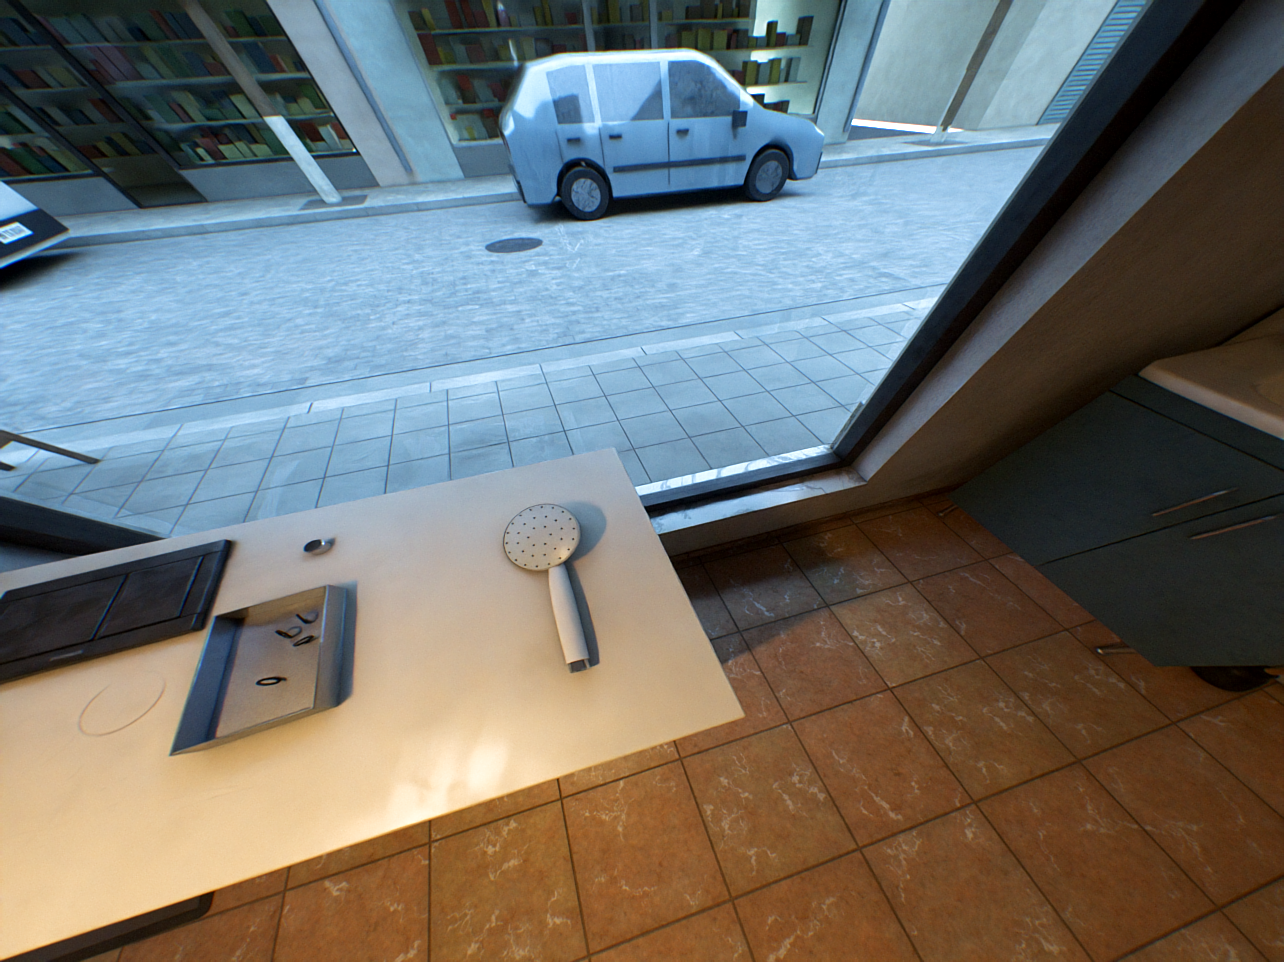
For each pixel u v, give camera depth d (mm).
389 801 314
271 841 300
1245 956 745
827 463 1157
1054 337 705
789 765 975
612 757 328
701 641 391
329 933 812
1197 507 784
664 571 447
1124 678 1078
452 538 491
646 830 903
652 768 983
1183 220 520
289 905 843
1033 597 1247
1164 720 1008
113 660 401
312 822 306
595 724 345
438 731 346
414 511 524
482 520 509
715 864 860
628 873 855
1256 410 667
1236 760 947
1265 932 764
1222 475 737
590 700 358
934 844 868
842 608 1247
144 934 820
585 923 808
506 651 392
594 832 904
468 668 382
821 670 1123
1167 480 811
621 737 337
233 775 330
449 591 440
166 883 286
